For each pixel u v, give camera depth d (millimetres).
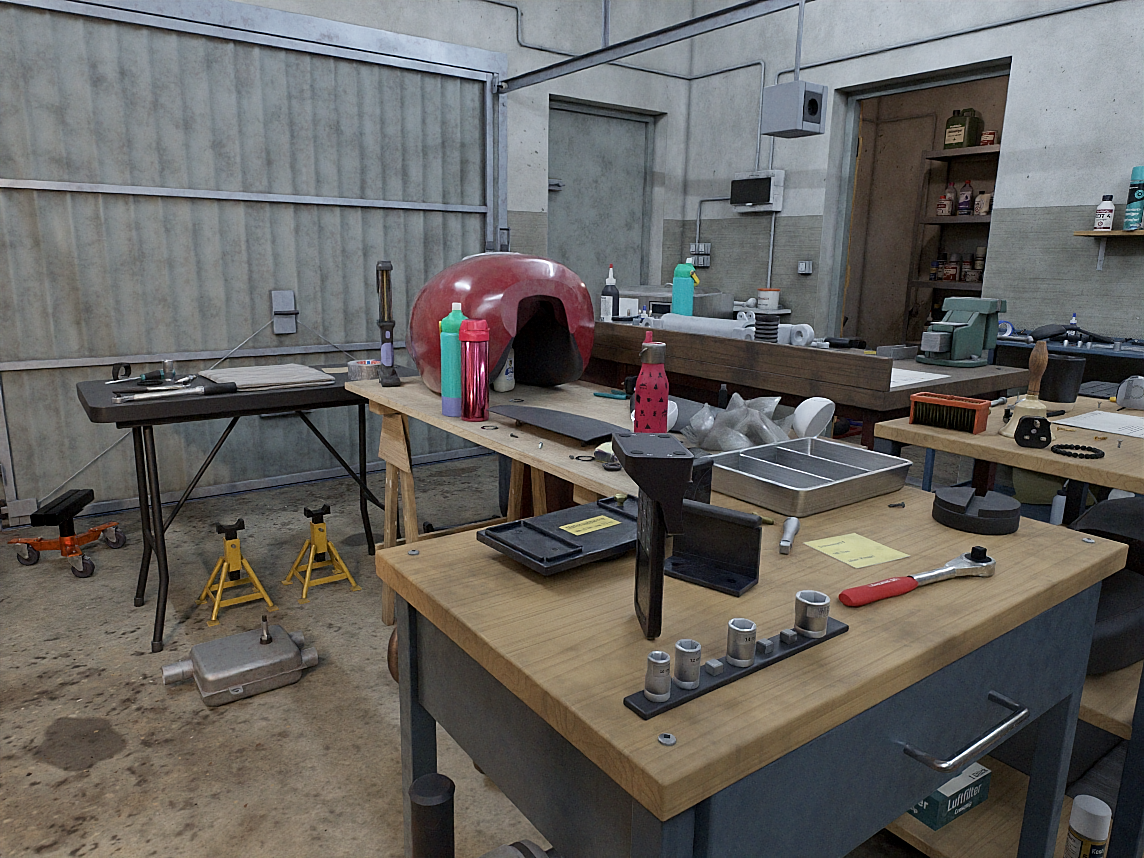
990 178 5396
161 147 3250
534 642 616
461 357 1725
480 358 1715
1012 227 3412
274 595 2612
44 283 3089
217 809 1610
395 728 1894
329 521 3336
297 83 3517
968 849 1374
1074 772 1586
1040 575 766
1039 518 3132
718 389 2008
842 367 1649
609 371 2423
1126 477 1068
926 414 1355
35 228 3045
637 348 2181
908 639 632
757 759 505
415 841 624
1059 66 3194
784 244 4409
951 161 5590
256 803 1629
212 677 1944
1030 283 3377
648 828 496
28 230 3038
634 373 2273
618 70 4521
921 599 707
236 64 3357
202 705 1975
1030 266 3370
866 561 791
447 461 4313
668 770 465
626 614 667
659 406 1485
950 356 1976
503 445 1543
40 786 1669
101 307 3229
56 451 3228
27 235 3039
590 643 616
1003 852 1369
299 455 3835
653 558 600
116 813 1593
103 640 2293
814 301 4288
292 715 1939
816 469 1068
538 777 623
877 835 1569
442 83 3917
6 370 3047
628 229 4979
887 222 6054
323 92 3590
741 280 4694
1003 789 1532
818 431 1611
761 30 4373
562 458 1443
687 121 4899
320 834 1546
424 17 3795
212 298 3472
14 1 2858
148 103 3188
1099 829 1228
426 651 781
